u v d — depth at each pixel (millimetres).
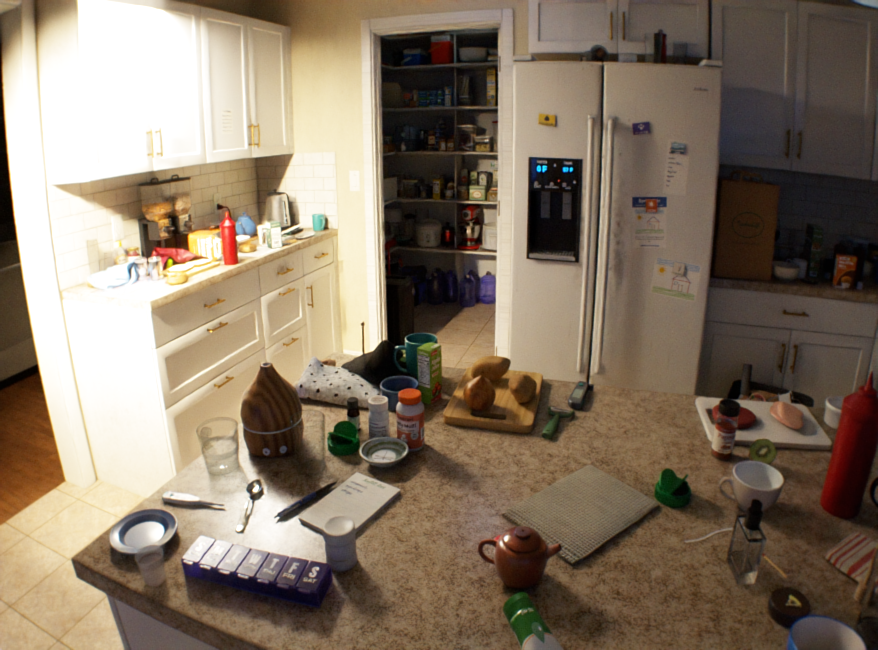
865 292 2200
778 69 2348
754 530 718
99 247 2575
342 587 770
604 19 2573
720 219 2369
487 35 4844
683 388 2447
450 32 4799
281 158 3711
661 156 2237
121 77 2241
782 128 2412
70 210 2381
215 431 2670
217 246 2818
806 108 2346
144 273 2499
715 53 2430
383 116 5496
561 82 2297
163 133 2543
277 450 1090
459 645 671
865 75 2196
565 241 2570
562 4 2620
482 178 5131
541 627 647
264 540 863
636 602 721
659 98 2179
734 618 669
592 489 965
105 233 2604
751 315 2406
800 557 759
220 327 2597
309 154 3635
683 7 2430
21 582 1897
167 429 2335
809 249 2448
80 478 2540
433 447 1138
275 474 1043
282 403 1082
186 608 713
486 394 1218
